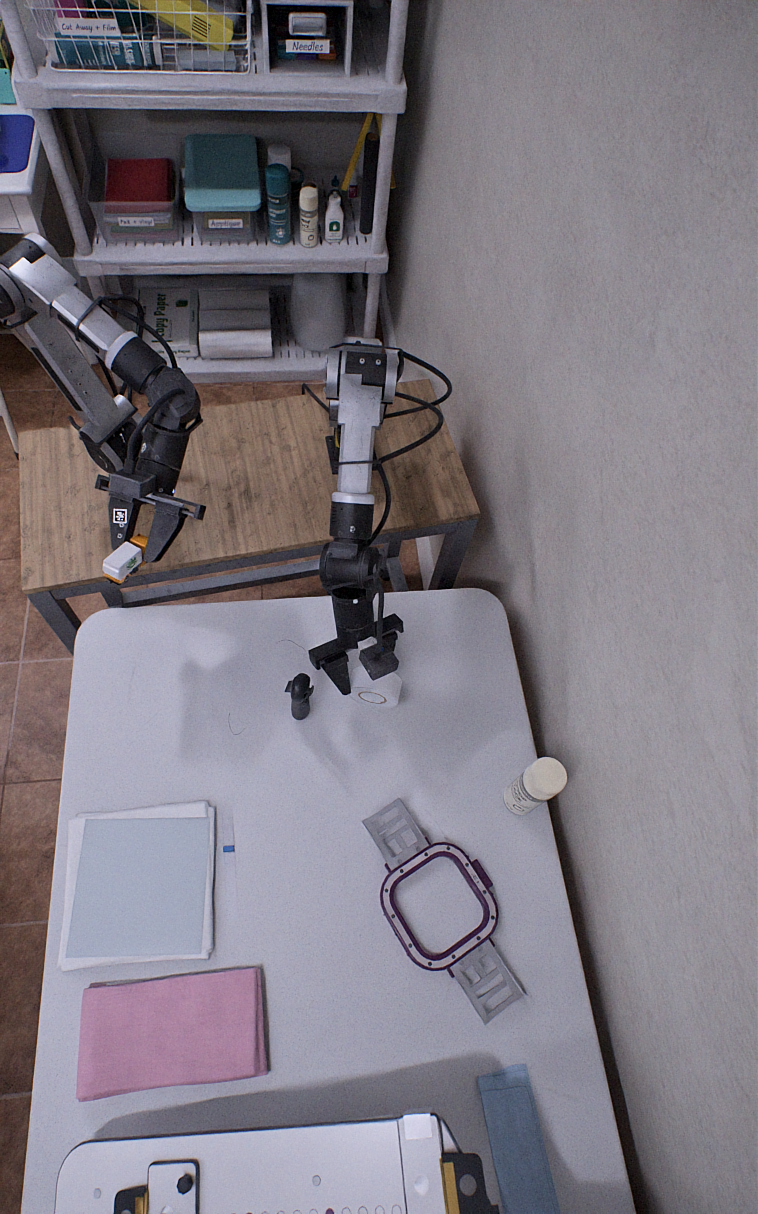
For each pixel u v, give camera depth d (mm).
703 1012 740
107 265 1955
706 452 677
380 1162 703
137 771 1037
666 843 795
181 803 1010
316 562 1924
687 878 755
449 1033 908
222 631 1150
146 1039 867
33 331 956
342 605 945
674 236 709
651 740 815
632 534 831
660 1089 842
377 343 942
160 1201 723
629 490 832
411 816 1016
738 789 658
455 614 1192
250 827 1011
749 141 591
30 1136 833
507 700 1126
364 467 895
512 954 956
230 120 2088
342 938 952
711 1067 731
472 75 1344
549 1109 877
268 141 2151
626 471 836
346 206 2111
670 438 738
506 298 1226
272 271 2022
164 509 917
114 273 1979
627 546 845
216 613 1165
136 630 1142
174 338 2324
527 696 1240
